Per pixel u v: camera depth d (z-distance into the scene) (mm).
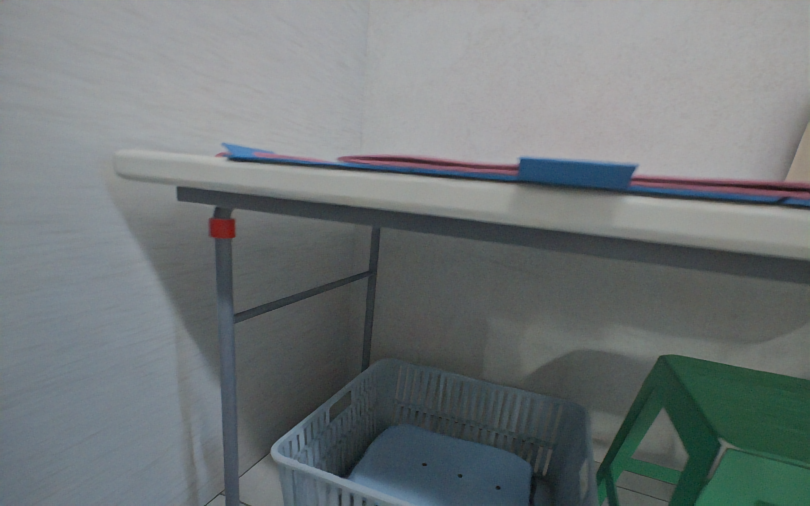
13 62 381
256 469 854
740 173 751
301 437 686
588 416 803
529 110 852
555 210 296
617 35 766
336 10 809
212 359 692
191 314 631
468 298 1006
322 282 975
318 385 1060
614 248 326
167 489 660
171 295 591
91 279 484
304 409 1018
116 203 493
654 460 939
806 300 763
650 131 785
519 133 870
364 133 996
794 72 692
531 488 773
